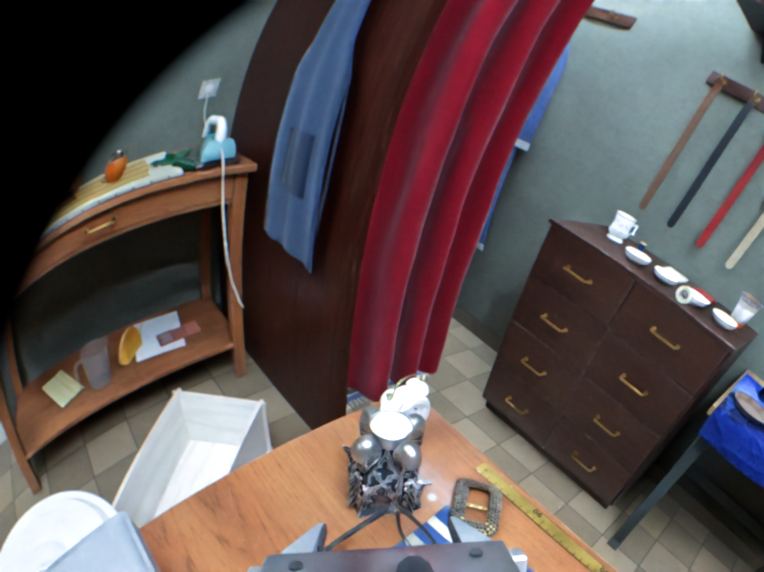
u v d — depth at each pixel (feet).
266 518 1.002
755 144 3.667
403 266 2.995
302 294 3.158
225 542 0.897
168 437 2.839
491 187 3.126
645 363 4.432
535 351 4.987
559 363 4.927
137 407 3.071
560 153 4.655
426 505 1.317
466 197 3.205
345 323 3.094
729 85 3.292
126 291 2.612
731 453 4.009
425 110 2.086
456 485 1.376
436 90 1.955
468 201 3.231
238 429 3.490
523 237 5.638
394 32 1.400
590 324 4.468
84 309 2.097
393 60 1.549
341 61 1.494
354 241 2.538
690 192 4.222
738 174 3.970
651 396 4.614
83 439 2.444
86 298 2.040
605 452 5.320
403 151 2.334
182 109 1.495
